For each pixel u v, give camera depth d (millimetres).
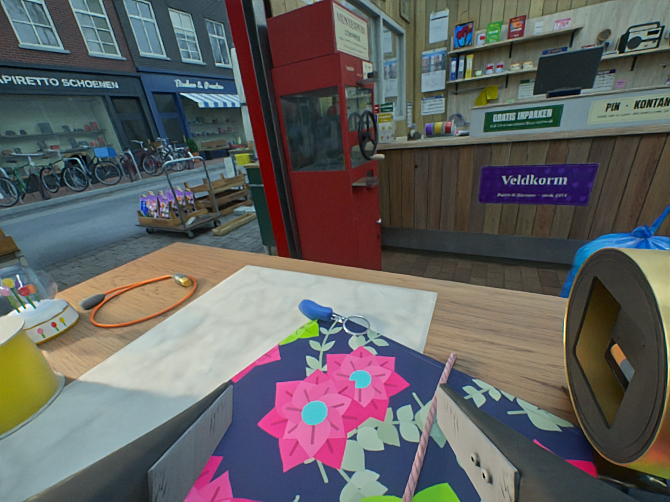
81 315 377
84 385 262
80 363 291
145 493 66
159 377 262
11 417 225
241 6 1321
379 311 317
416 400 212
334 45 1194
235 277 430
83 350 310
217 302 370
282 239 1823
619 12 2733
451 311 305
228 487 173
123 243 3558
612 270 150
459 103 3620
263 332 305
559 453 171
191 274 456
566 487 61
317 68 1265
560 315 282
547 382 217
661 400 108
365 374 239
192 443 86
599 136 1602
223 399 109
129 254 3169
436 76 3607
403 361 247
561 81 1773
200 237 3457
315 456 184
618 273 144
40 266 3113
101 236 3944
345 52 1277
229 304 363
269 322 320
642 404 119
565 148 1690
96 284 459
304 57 1271
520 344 254
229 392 116
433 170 2079
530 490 64
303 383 237
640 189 1615
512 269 2052
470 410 96
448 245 2258
